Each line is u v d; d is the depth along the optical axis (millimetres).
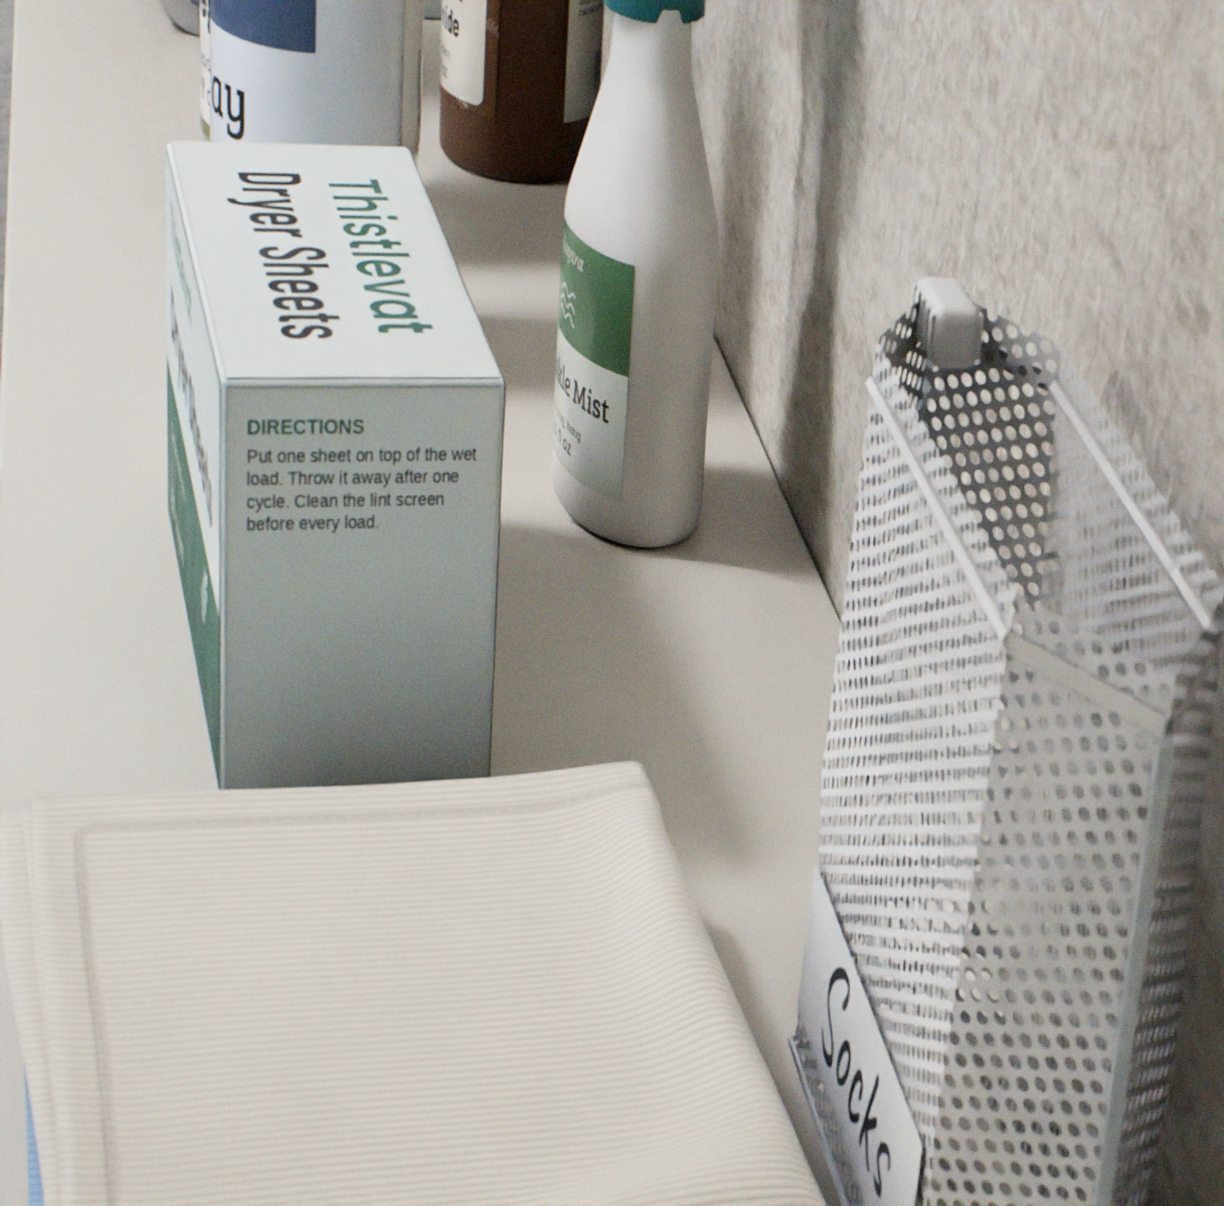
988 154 795
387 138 1027
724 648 925
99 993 668
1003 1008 593
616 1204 624
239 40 996
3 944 737
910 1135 628
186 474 870
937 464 617
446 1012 683
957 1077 605
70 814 725
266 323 794
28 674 848
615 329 943
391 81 1021
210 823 732
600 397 955
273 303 806
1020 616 567
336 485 782
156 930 692
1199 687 571
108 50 1303
